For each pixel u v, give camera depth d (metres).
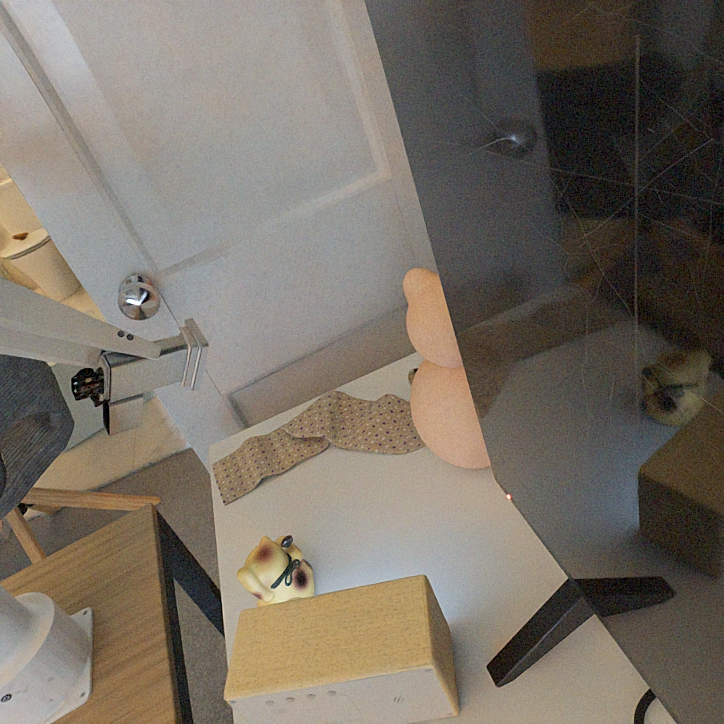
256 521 0.628
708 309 0.149
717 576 0.204
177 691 0.609
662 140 0.139
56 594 0.763
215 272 0.761
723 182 0.127
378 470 0.632
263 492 0.662
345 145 0.760
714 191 0.130
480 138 0.234
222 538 0.624
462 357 0.413
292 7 0.666
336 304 0.850
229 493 0.674
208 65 0.659
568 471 0.306
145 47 0.629
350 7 0.686
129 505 1.947
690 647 0.253
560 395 0.270
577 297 0.214
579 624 0.406
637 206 0.159
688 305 0.156
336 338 0.877
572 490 0.313
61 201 0.658
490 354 0.346
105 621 0.700
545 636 0.401
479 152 0.240
